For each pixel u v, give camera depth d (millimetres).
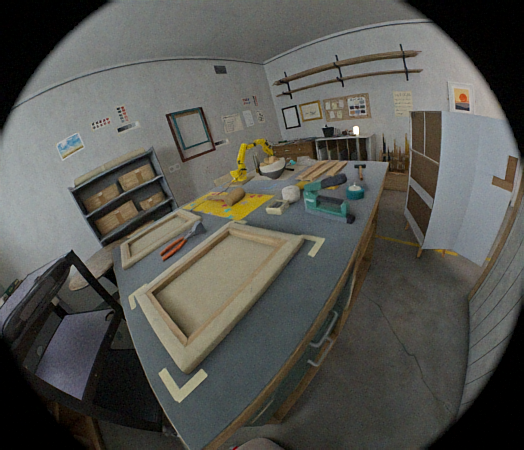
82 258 1461
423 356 633
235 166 2842
